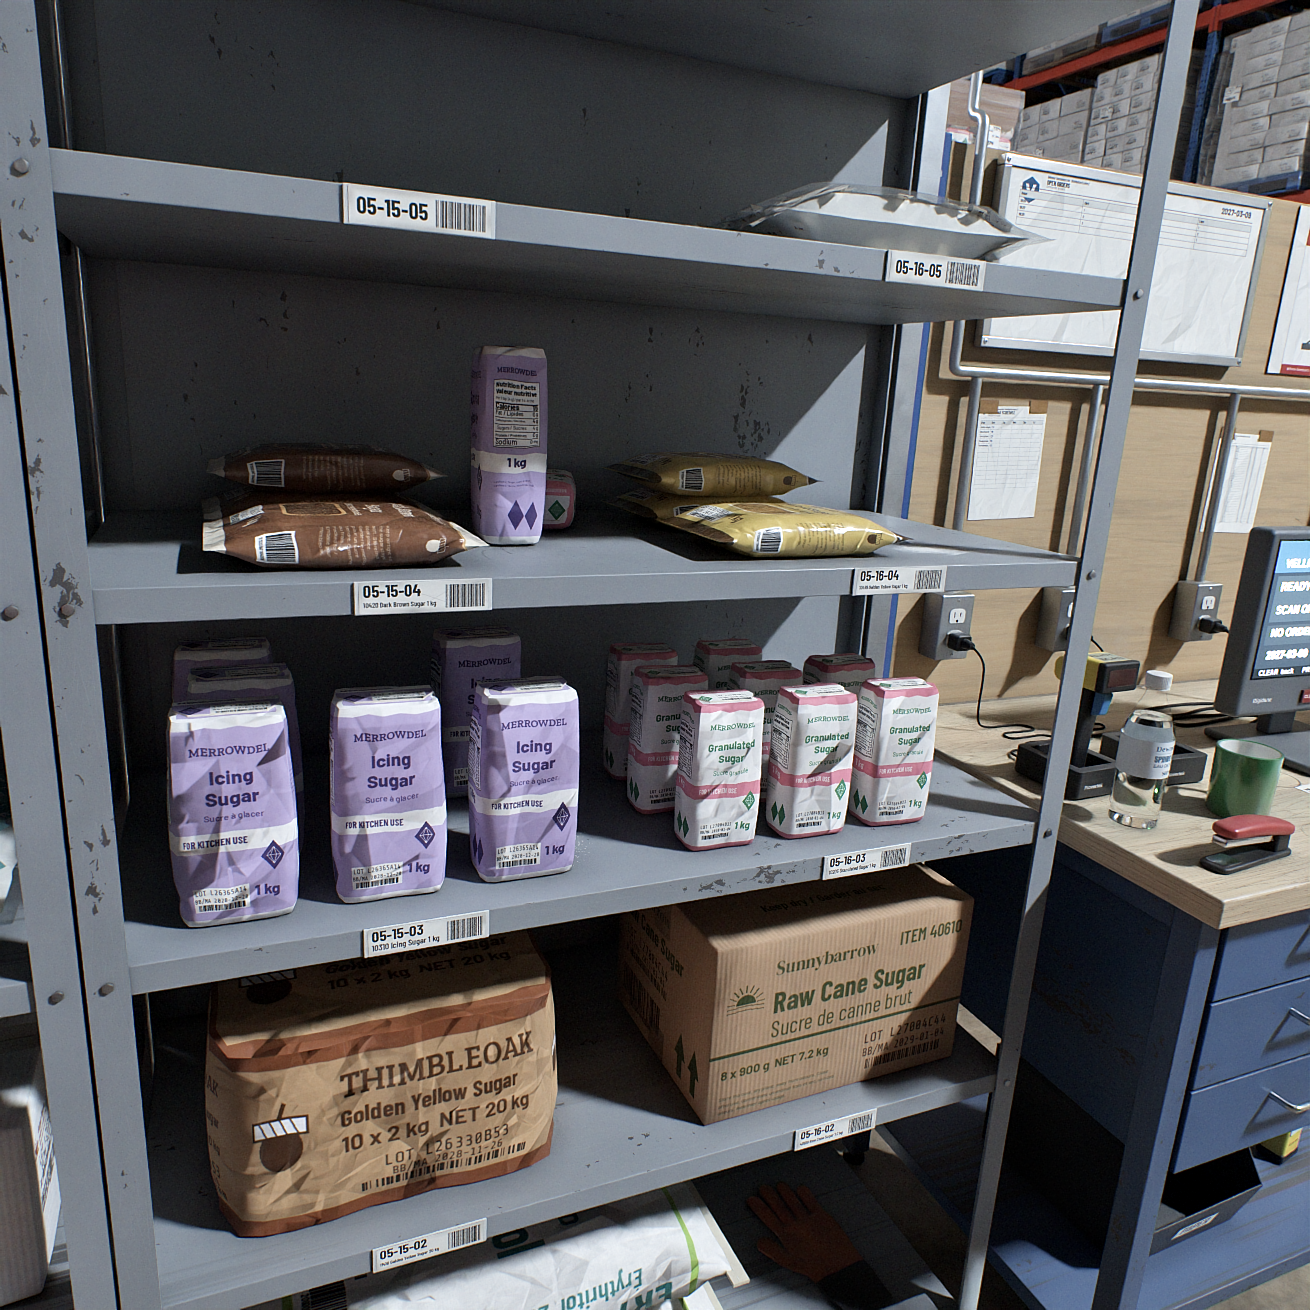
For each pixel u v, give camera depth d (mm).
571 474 1304
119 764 1289
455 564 964
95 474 1167
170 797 894
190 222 820
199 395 1212
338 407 1277
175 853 907
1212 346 1822
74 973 851
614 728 1316
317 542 882
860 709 1227
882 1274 1561
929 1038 1371
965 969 1655
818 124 1429
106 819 828
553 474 1247
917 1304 1387
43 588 767
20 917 939
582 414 1404
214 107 1142
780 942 1215
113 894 846
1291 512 2051
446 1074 1080
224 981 1112
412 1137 1081
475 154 1263
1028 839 1274
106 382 1174
